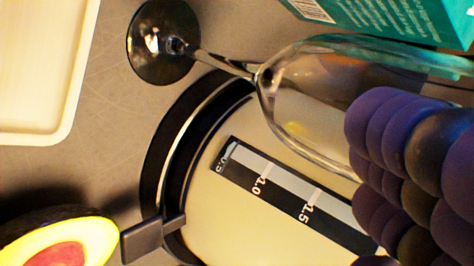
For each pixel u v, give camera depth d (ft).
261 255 0.792
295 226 0.746
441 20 0.782
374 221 0.306
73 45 0.704
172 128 0.912
